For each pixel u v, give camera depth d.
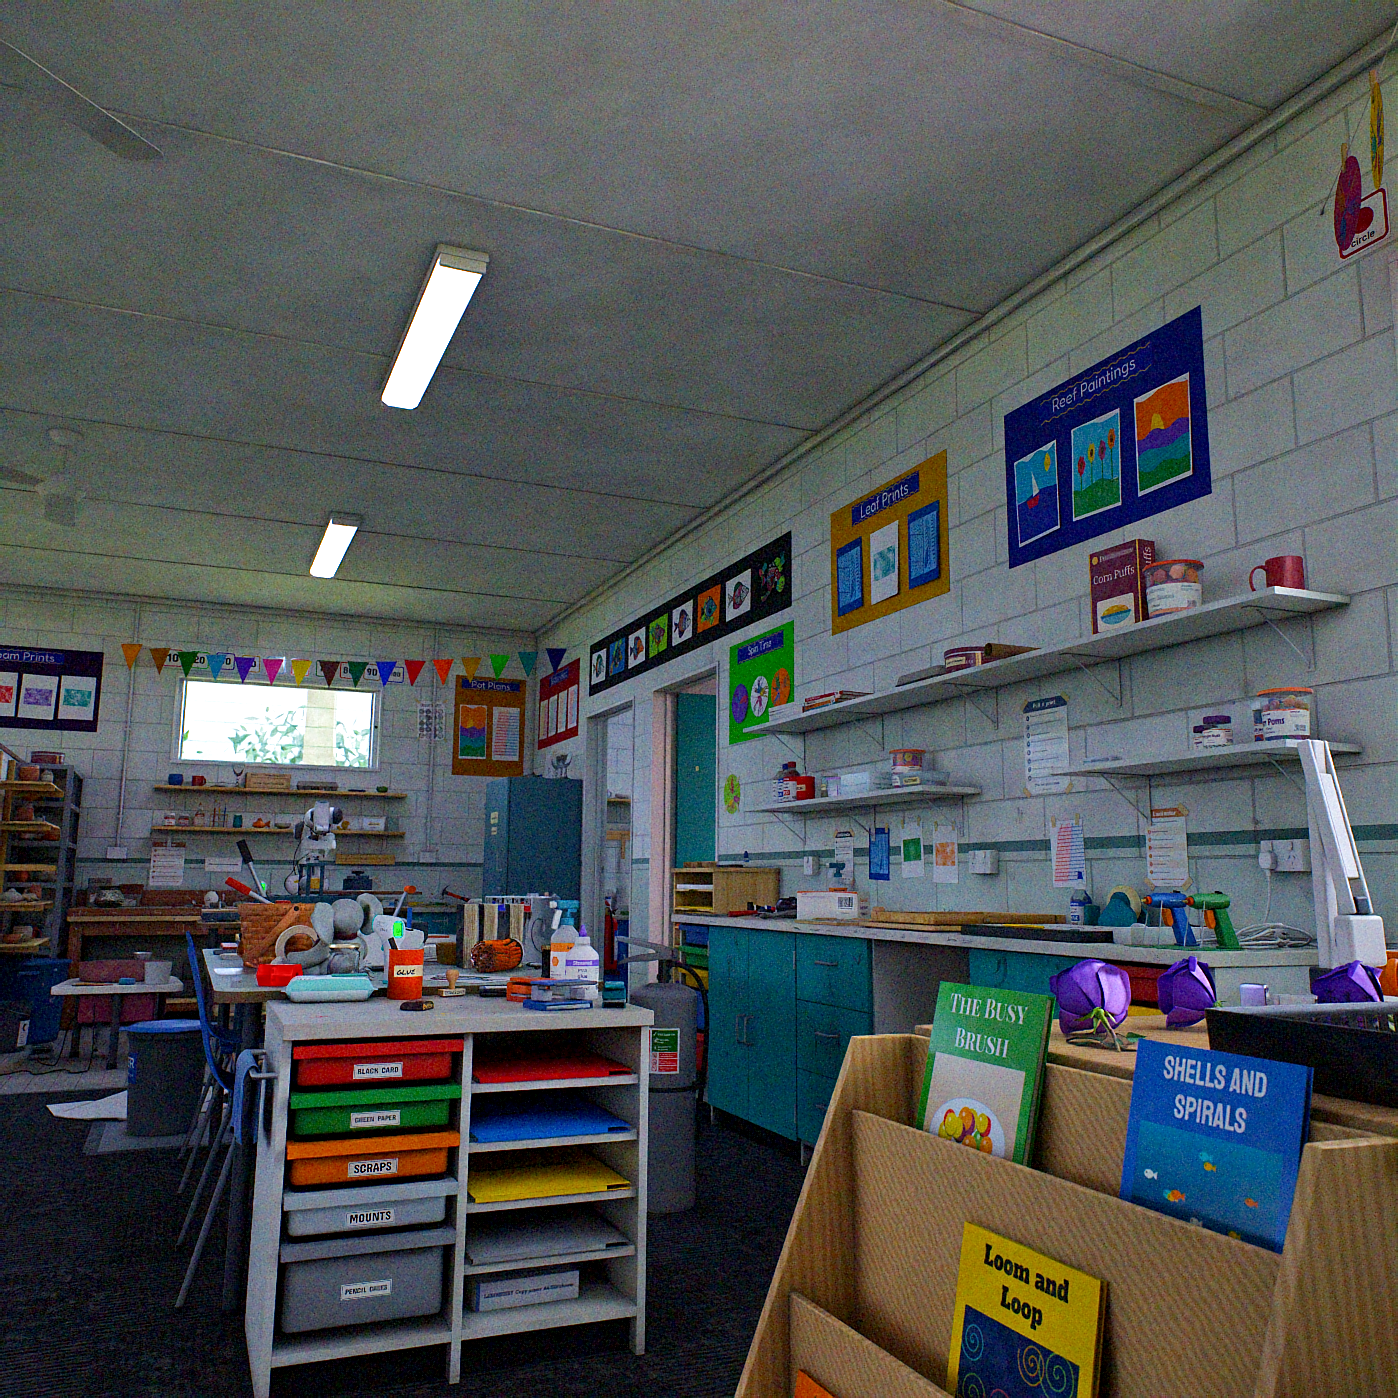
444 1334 2.235
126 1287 2.747
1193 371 3.311
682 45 2.868
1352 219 2.621
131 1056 4.406
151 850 8.274
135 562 7.573
